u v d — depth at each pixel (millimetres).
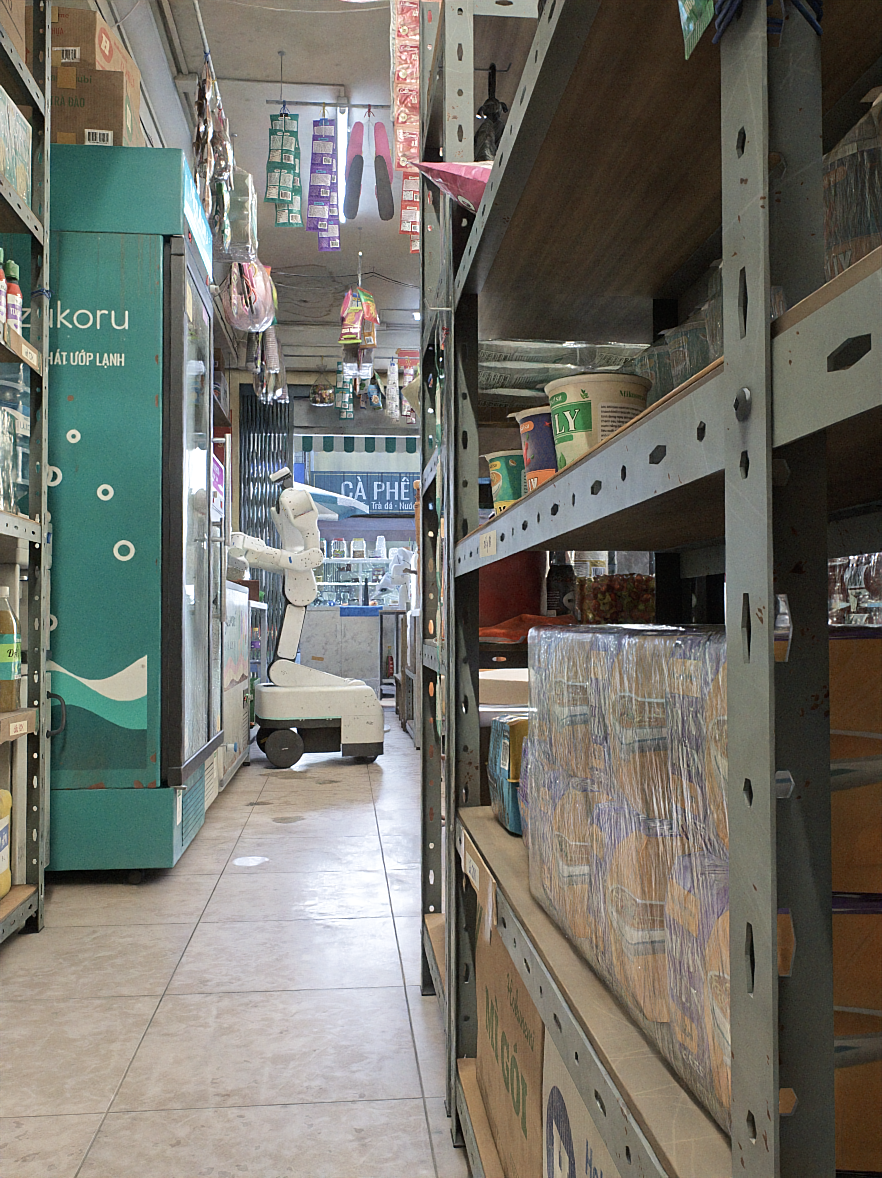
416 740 5425
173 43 3905
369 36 3862
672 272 1316
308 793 4057
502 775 1190
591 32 780
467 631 1381
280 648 4955
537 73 774
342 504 10170
